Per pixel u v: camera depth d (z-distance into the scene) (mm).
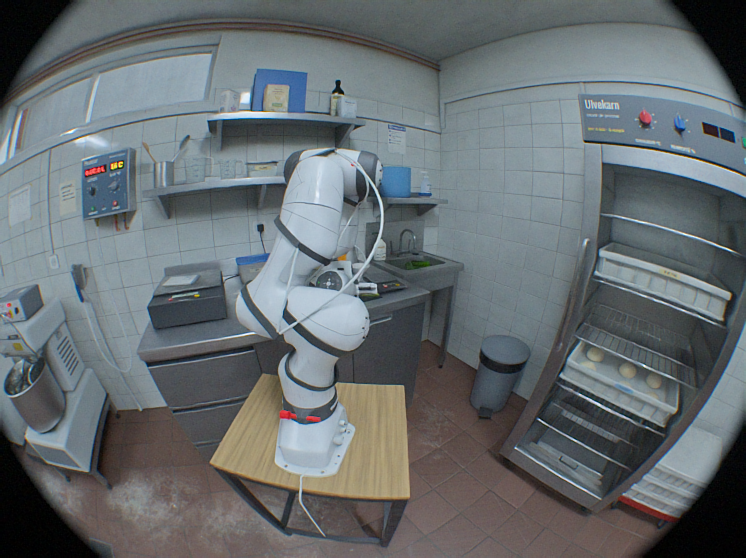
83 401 613
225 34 864
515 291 1508
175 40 727
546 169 1184
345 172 504
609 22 416
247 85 1070
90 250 821
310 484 379
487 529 595
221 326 784
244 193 1260
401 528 678
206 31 792
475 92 1421
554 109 1018
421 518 727
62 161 563
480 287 1758
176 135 963
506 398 1352
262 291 414
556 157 1109
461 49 1356
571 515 486
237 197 1246
